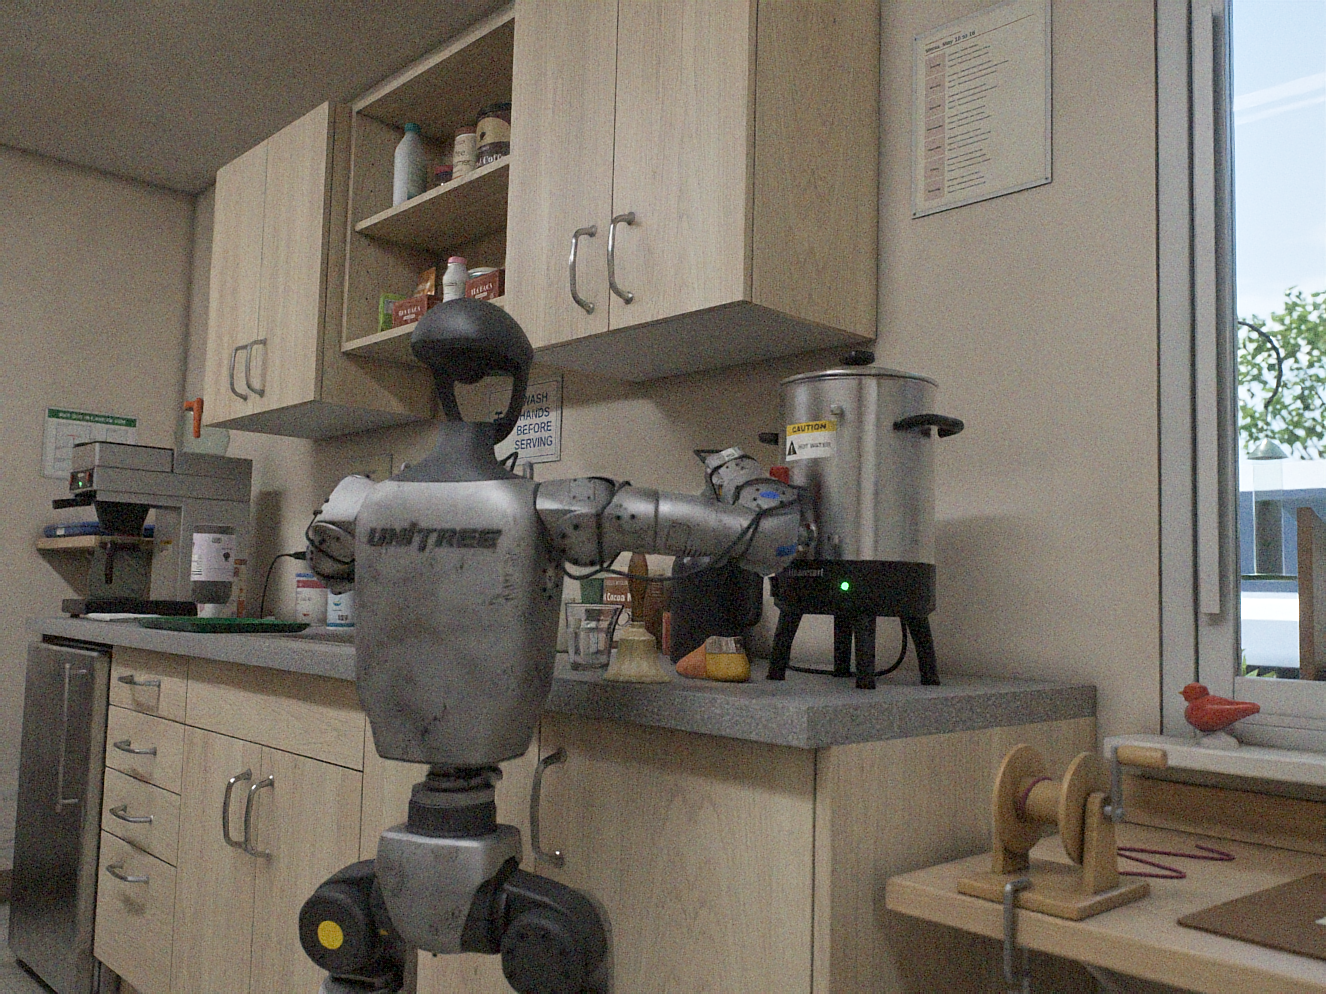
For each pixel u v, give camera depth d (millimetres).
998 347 1646
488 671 1107
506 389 2539
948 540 1684
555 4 1970
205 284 3912
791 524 1133
